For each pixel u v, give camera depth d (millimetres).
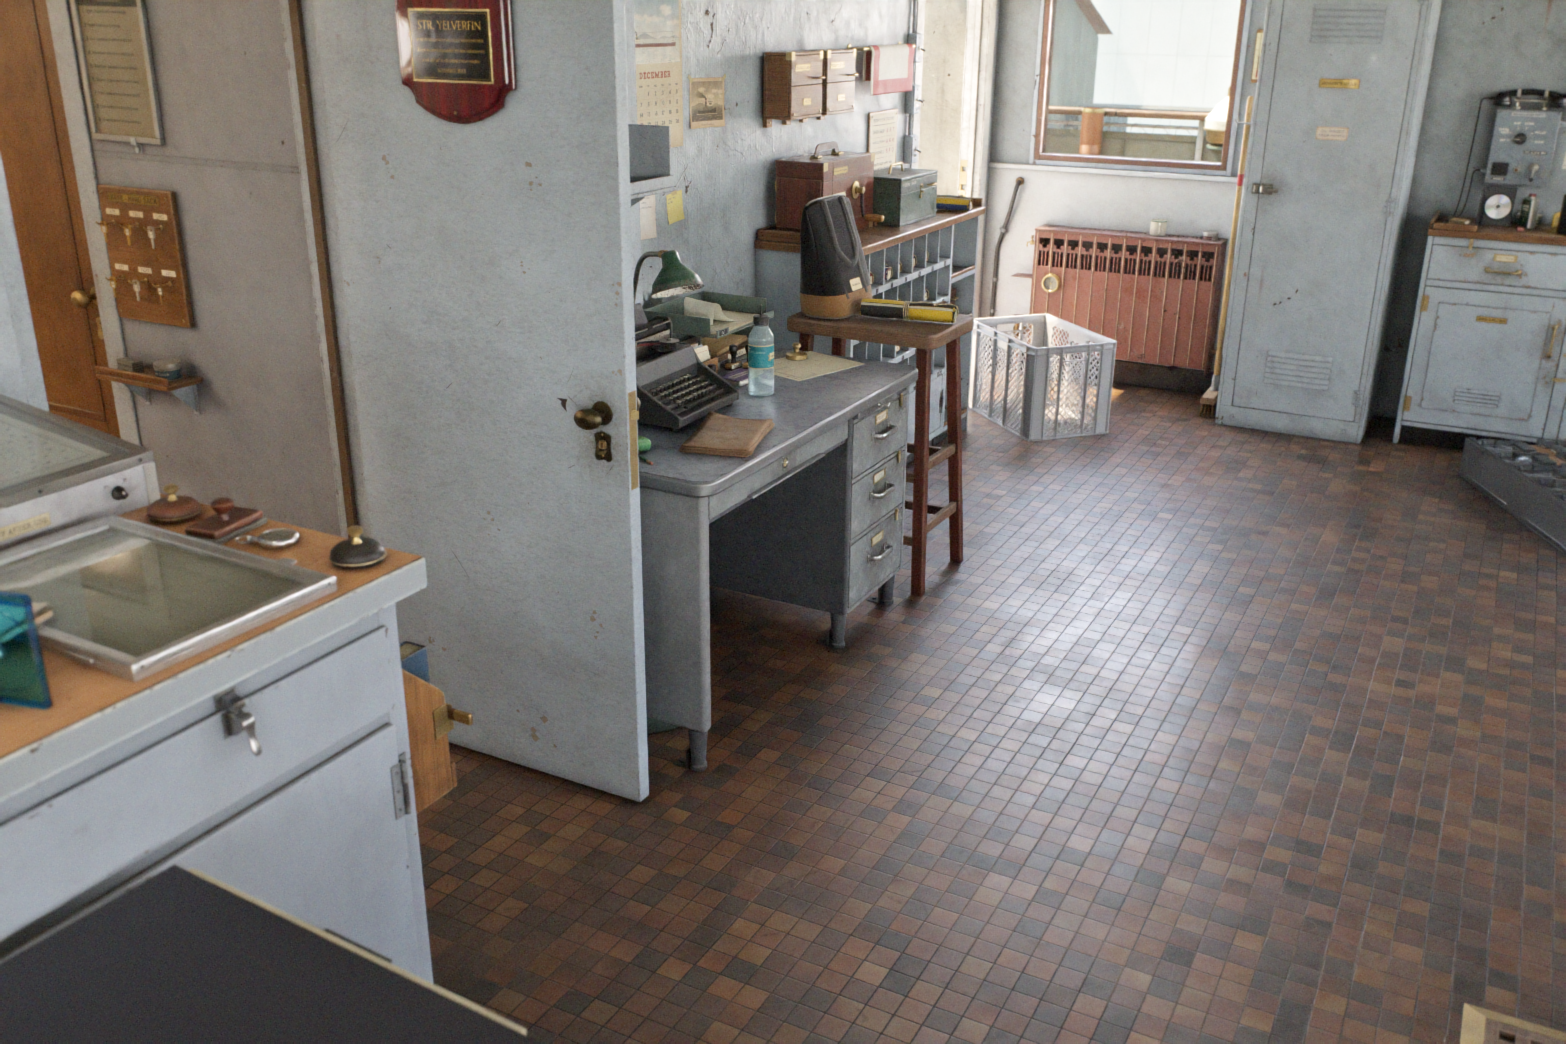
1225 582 4354
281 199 3192
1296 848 2976
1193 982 2563
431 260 2902
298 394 3370
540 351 2839
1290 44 5412
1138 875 2878
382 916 1958
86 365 3797
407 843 2000
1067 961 2616
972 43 6361
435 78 2725
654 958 2614
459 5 2645
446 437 3040
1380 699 3623
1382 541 4702
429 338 2973
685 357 3503
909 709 3549
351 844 1873
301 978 1357
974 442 5731
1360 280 5559
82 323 3748
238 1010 1313
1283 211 5615
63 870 1480
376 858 1924
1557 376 5399
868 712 3532
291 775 1769
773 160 4742
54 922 1492
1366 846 2985
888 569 4048
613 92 2564
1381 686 3693
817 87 4671
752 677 3711
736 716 3506
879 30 5303
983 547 4618
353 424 3225
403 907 1996
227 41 3119
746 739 3397
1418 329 5584
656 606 3142
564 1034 2420
